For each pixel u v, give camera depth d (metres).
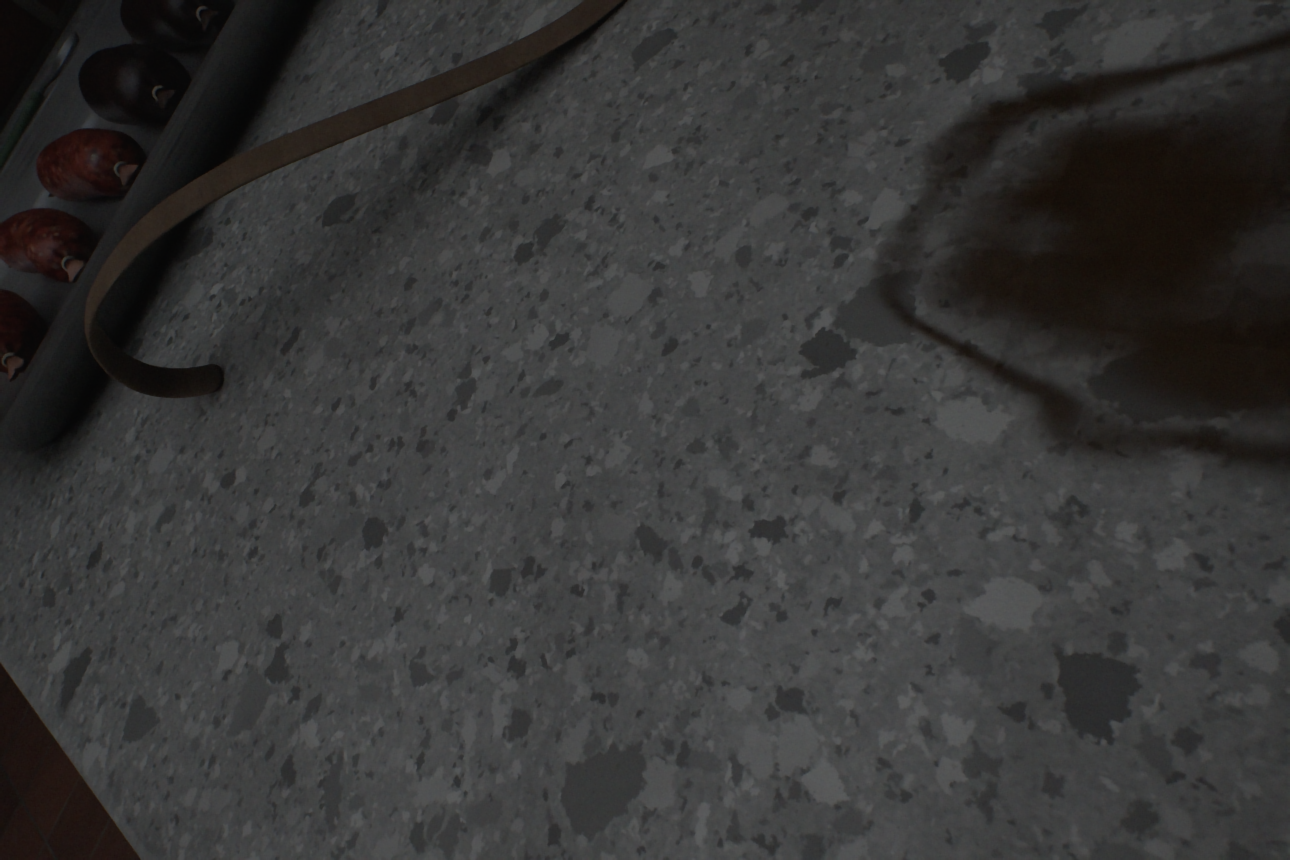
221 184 0.268
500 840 0.176
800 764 0.148
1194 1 0.162
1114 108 0.163
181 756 0.248
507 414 0.226
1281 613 0.119
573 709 0.179
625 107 0.249
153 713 0.264
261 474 0.283
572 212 0.244
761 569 0.167
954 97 0.185
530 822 0.174
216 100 0.400
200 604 0.273
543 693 0.184
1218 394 0.134
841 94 0.204
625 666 0.176
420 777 0.195
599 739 0.172
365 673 0.218
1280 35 0.150
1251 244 0.140
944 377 0.161
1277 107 0.146
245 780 0.228
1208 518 0.129
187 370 0.324
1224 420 0.132
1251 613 0.121
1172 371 0.139
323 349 0.292
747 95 0.222
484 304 0.250
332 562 0.243
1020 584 0.140
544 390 0.222
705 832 0.153
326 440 0.269
